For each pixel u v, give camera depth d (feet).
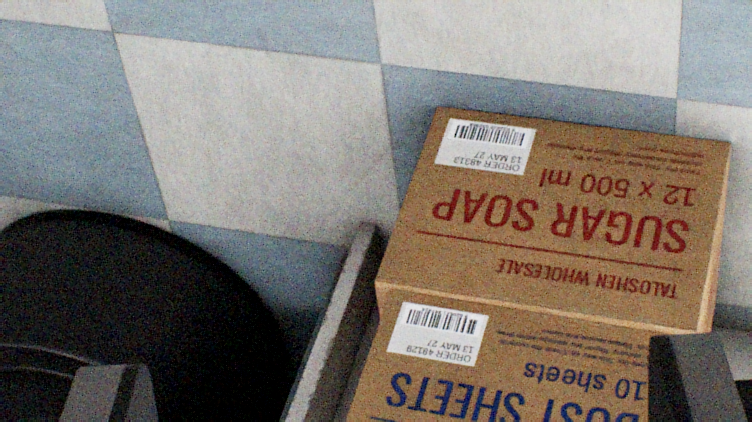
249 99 5.393
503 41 4.856
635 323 4.454
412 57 5.020
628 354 4.406
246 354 6.164
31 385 5.834
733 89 4.737
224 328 6.078
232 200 5.845
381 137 5.348
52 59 5.529
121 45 5.371
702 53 4.666
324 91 5.256
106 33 5.346
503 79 4.979
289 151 5.541
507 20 4.786
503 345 4.468
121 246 6.018
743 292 5.421
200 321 6.006
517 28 4.799
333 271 6.000
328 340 5.355
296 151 5.530
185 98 5.484
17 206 6.271
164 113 5.578
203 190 5.849
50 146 5.912
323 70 5.181
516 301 4.547
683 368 0.494
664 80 4.789
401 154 5.385
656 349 0.506
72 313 5.846
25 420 5.734
